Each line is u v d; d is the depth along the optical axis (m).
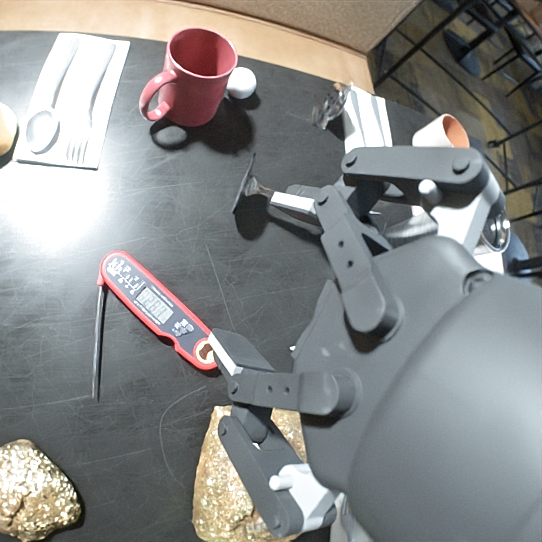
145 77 0.385
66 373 0.299
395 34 1.906
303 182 0.452
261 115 0.445
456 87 2.093
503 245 0.347
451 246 0.081
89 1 0.663
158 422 0.328
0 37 0.307
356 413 0.087
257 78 0.455
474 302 0.056
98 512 0.281
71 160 0.330
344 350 0.098
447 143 0.496
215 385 0.360
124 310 0.335
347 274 0.099
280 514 0.092
